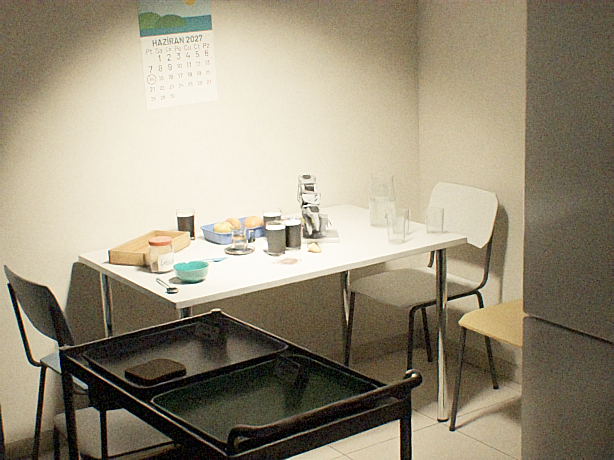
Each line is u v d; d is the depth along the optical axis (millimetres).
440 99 4720
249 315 4551
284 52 4413
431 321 5028
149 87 4109
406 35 4739
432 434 4160
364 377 2406
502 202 4514
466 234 4536
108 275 3835
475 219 4504
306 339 4739
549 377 3484
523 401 3601
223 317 2853
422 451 4022
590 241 3247
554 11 3211
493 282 4640
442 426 4226
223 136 4327
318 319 4755
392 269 4936
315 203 3970
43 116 3904
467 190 4570
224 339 2722
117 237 4152
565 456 3484
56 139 3947
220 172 4349
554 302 3410
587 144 3193
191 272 3595
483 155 4560
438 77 4707
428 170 4865
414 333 5073
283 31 4392
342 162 4673
